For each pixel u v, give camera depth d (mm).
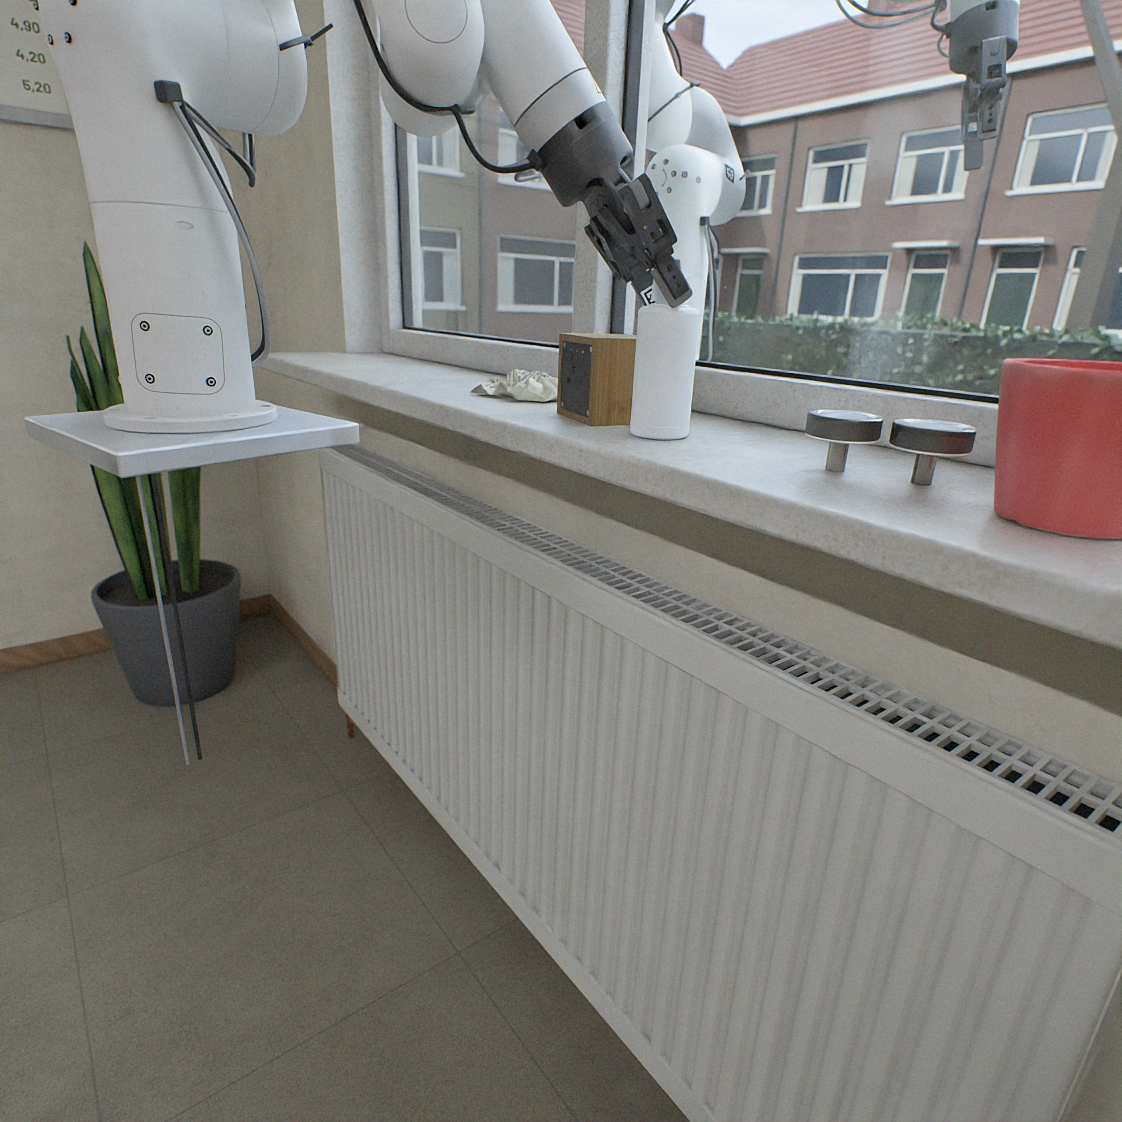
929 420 540
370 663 1407
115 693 1866
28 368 1783
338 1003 1078
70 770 1566
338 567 1450
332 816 1460
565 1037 1041
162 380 521
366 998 1087
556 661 870
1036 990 479
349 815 1465
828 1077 637
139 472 469
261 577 2304
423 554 1113
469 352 1222
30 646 1958
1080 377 384
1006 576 376
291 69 535
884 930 567
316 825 1434
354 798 1514
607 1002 916
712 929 734
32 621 1950
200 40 476
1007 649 544
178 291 505
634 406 670
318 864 1337
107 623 1708
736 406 795
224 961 1138
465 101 573
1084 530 413
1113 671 491
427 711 1228
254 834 1404
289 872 1316
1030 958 474
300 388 1731
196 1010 1059
